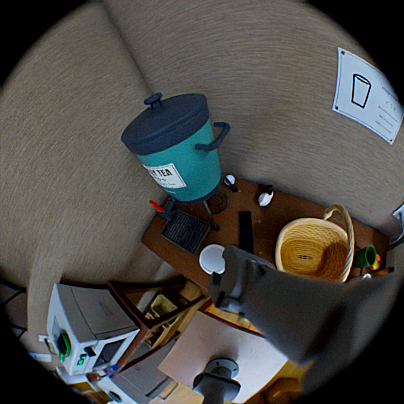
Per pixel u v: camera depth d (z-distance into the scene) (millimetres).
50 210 212
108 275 431
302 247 313
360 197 208
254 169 457
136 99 329
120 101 290
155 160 233
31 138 118
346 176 217
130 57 226
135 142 194
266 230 398
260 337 213
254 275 113
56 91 121
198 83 272
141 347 523
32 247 159
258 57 147
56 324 111
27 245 143
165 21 111
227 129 219
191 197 341
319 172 285
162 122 181
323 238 280
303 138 247
